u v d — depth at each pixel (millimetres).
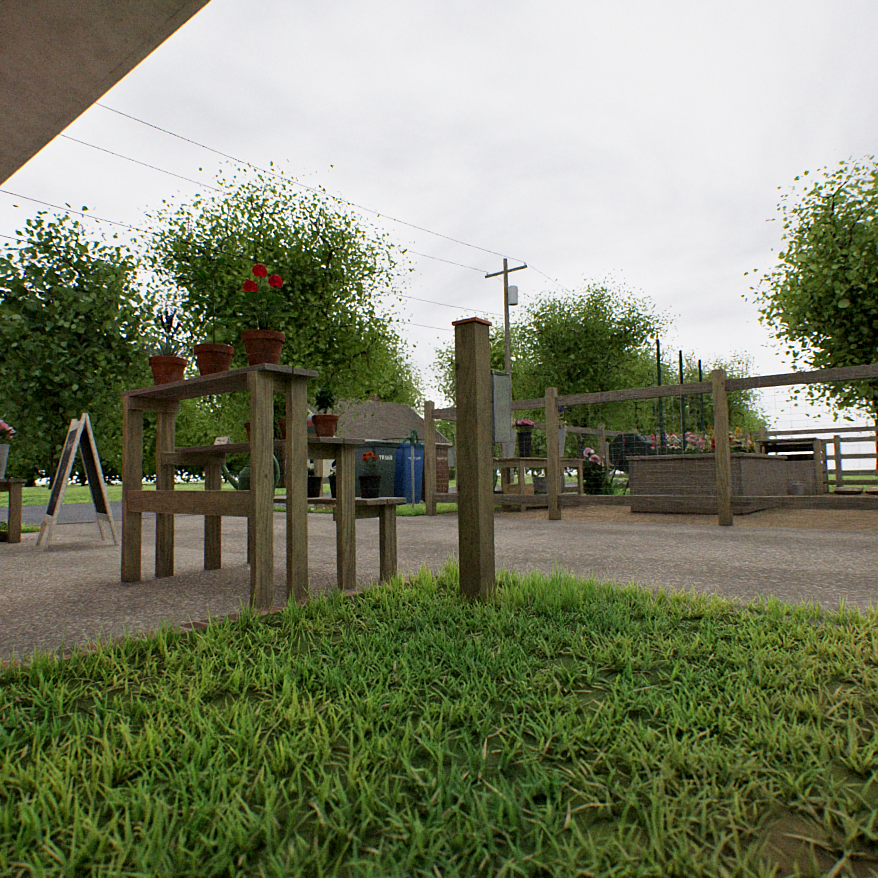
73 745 971
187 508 2345
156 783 877
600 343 43844
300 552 2198
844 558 2949
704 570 2663
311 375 2230
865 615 1802
